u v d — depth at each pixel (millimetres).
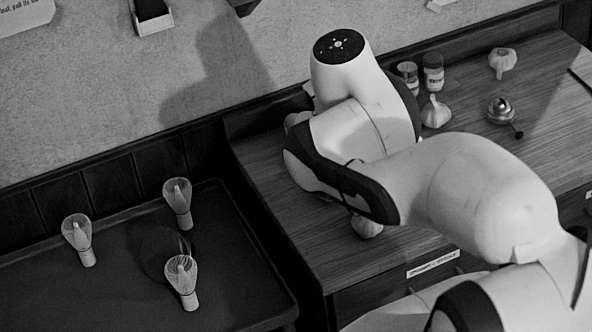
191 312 1531
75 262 1655
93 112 1633
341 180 1002
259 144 1772
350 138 1090
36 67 1530
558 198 1617
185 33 1623
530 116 1752
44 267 1653
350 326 1111
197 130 1758
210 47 1663
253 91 1764
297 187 1660
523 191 809
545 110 1762
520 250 811
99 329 1520
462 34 1899
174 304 1549
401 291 1569
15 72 1517
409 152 944
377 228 1518
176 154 1770
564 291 783
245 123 1774
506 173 827
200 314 1525
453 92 1840
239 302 1538
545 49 1931
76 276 1626
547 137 1696
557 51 1920
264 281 1570
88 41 1546
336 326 1549
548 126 1722
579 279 788
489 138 1712
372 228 1511
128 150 1707
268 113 1784
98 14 1525
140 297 1570
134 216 1737
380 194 945
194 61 1665
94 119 1643
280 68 1760
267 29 1694
